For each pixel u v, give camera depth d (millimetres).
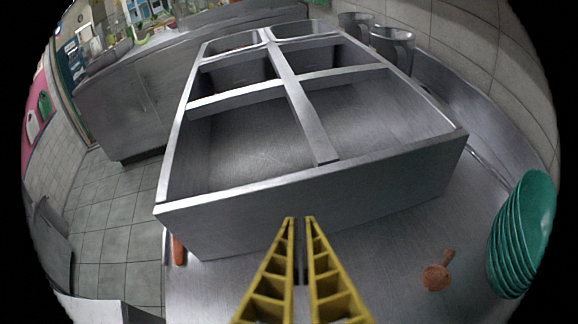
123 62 1198
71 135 1884
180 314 222
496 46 247
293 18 1310
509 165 283
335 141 385
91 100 1267
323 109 451
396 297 213
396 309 203
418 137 306
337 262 69
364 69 331
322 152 220
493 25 227
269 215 226
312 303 53
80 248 1239
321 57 513
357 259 254
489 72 293
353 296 54
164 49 1232
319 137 235
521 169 250
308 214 239
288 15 1290
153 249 1241
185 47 1267
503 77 260
